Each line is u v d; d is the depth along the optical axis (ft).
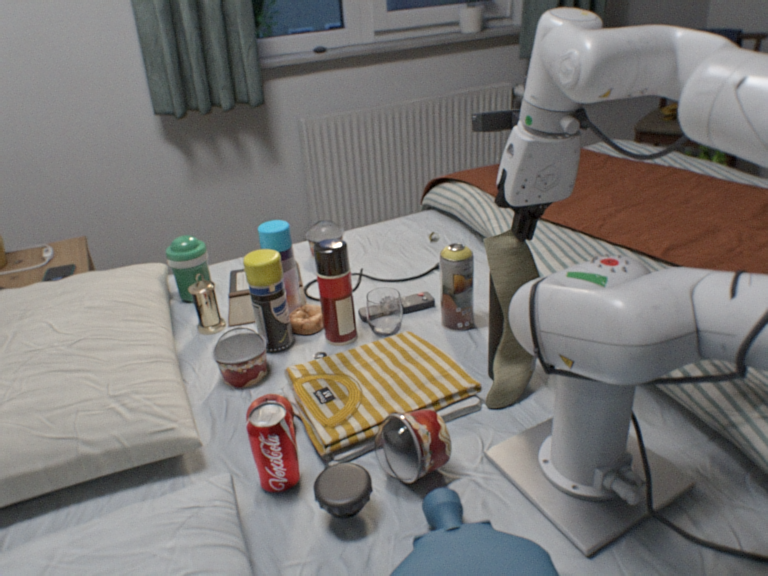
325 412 2.997
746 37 9.094
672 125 8.986
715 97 1.654
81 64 6.570
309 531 2.527
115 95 6.834
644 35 2.084
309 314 4.049
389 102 8.243
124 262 7.615
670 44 2.104
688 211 4.644
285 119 7.813
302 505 2.652
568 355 1.982
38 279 5.220
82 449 2.698
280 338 3.690
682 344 1.759
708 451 2.771
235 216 8.028
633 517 2.436
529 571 2.108
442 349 3.650
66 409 2.810
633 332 1.734
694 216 4.556
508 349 3.155
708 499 2.535
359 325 3.973
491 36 8.510
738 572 2.234
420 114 8.311
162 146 7.273
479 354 3.575
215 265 4.981
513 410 3.112
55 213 7.038
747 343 1.576
